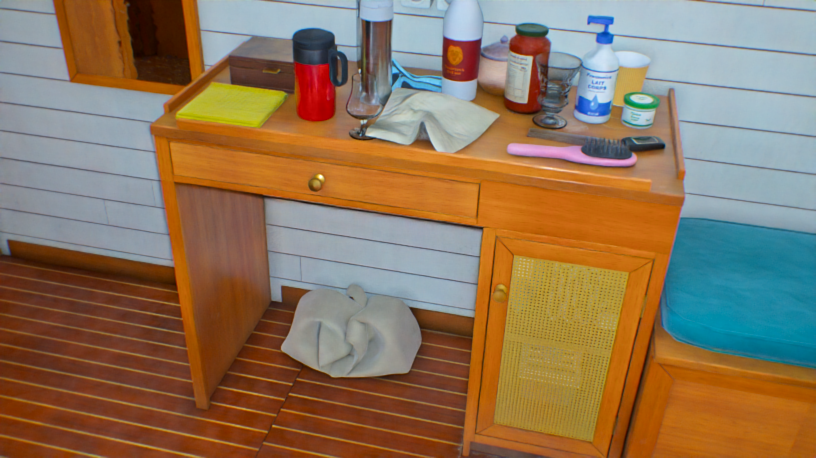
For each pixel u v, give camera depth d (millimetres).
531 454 1801
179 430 1861
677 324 1460
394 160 1427
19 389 1960
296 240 2159
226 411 1918
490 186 1421
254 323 2181
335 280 2200
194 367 1851
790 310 1473
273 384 2002
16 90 2114
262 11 1833
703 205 1831
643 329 1505
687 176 1803
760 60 1635
